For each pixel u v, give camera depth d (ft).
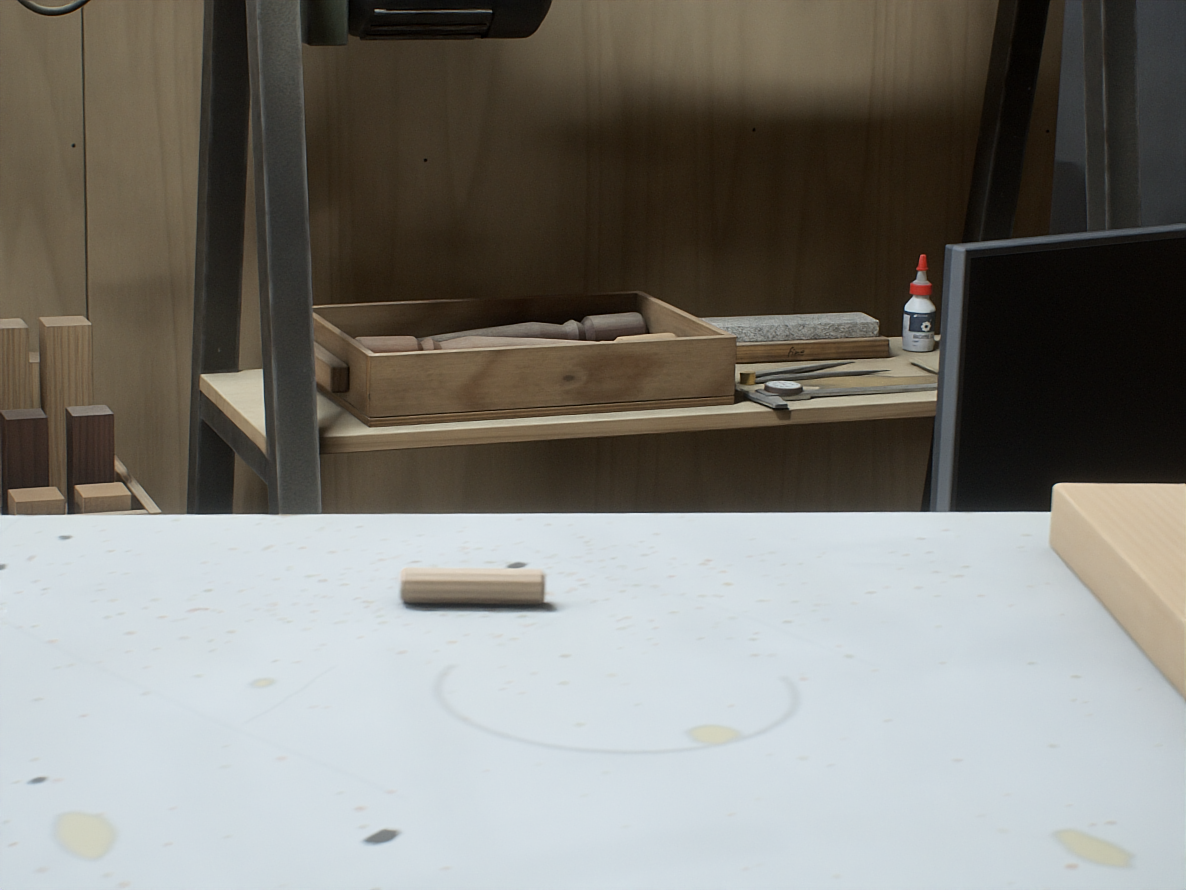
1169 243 7.111
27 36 9.034
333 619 2.279
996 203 9.883
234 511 9.680
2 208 9.138
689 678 2.155
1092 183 9.167
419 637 2.238
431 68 9.555
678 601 2.357
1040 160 10.510
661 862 1.787
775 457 10.403
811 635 2.273
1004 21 9.661
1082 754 2.010
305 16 8.278
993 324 6.823
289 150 8.092
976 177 9.920
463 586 2.314
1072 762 1.993
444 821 1.847
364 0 8.330
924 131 10.302
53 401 8.471
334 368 8.524
